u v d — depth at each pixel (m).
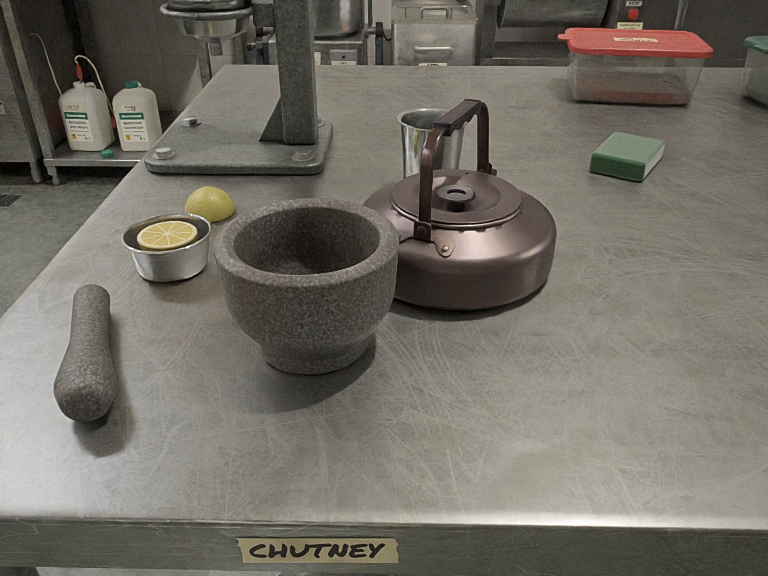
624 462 0.416
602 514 0.383
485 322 0.544
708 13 3.235
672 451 0.424
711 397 0.467
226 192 0.760
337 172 0.809
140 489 0.398
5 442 0.430
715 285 0.592
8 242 2.547
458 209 0.589
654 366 0.496
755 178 0.795
